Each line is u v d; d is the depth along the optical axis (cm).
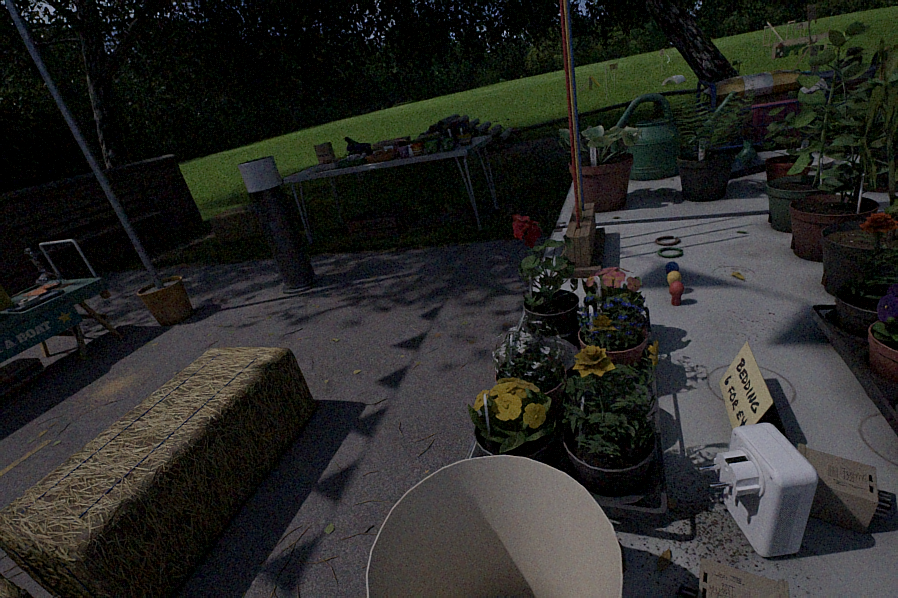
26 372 269.8
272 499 148.0
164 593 118.5
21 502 119.0
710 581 34.2
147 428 139.8
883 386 49.4
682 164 123.5
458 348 210.8
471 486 37.4
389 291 289.8
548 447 45.2
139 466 123.7
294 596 115.9
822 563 37.6
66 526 107.6
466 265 304.2
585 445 40.6
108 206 537.4
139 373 254.4
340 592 114.5
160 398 155.4
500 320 226.9
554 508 35.2
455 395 179.3
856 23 75.2
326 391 200.0
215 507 134.9
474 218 404.2
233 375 159.7
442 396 180.4
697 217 117.0
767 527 36.8
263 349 174.1
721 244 98.0
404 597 32.6
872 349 50.0
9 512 116.8
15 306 265.7
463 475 37.1
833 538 39.2
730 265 88.5
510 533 38.4
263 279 366.7
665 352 67.8
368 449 160.9
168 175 633.1
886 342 49.8
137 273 477.5
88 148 268.6
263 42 419.2
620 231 116.9
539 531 37.0
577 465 43.0
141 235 596.2
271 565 125.5
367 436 167.4
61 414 229.1
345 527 132.4
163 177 626.0
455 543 37.8
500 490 37.4
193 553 127.0
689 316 75.2
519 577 39.5
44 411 235.8
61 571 109.7
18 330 250.3
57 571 110.6
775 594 32.4
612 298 65.3
